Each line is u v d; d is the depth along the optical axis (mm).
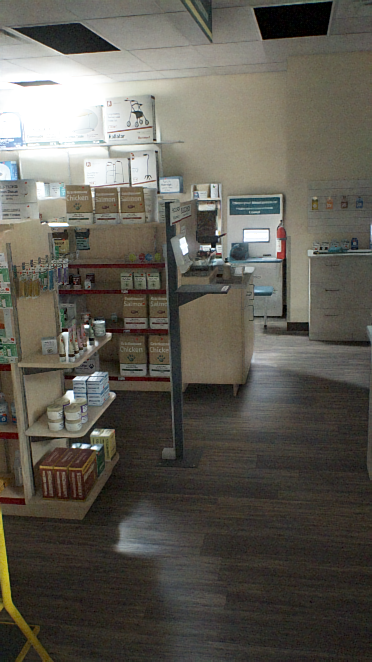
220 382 5016
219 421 4517
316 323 6465
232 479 3652
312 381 5300
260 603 2592
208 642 2386
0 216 5521
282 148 7469
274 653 2319
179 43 5572
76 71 6816
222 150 7598
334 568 2801
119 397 5088
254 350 6291
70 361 3058
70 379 5275
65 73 6918
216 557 2914
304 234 6736
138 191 5148
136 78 7456
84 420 3238
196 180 7739
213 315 4894
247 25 4992
